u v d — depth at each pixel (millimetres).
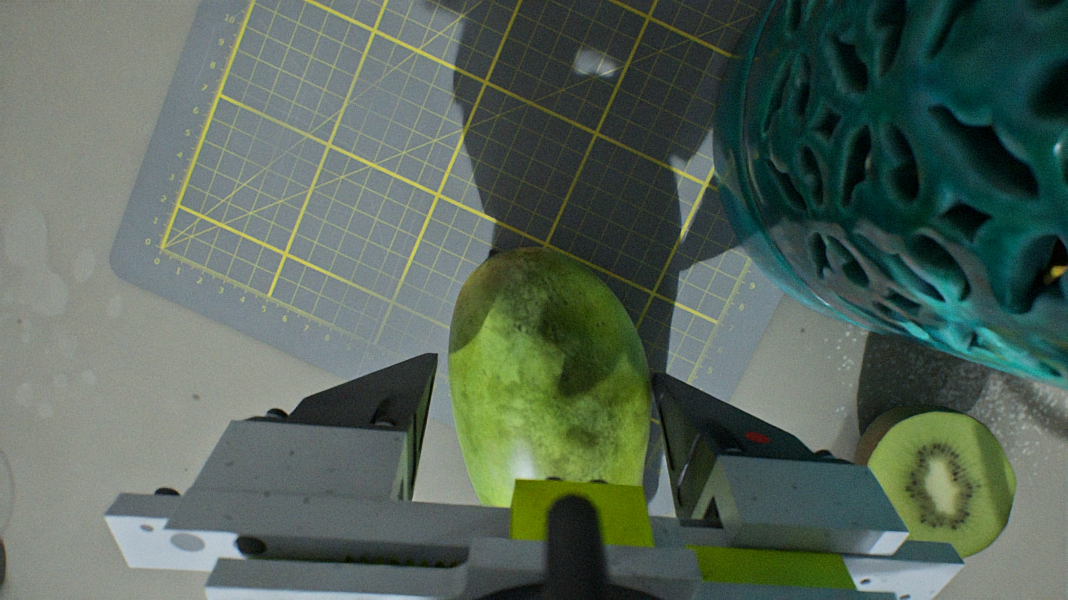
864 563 140
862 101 120
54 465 258
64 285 248
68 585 264
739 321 240
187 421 254
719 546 137
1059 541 250
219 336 249
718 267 237
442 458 253
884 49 113
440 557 118
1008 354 123
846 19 126
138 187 240
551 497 117
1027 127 82
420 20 230
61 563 263
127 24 236
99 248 246
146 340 250
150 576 262
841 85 128
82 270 247
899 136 115
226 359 250
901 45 106
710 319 240
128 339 250
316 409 150
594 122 232
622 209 236
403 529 118
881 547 138
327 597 107
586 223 237
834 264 162
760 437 164
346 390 164
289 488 123
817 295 199
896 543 138
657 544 123
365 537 115
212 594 105
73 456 257
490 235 238
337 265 241
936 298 128
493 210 237
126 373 252
